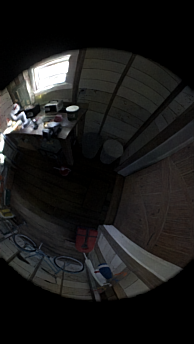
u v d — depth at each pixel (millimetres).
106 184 1532
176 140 379
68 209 1301
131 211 1021
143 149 758
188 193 258
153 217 595
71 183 1419
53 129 565
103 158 1457
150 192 795
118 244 645
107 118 1022
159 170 734
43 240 958
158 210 552
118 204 1494
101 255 752
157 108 486
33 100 468
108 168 1624
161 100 323
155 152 686
